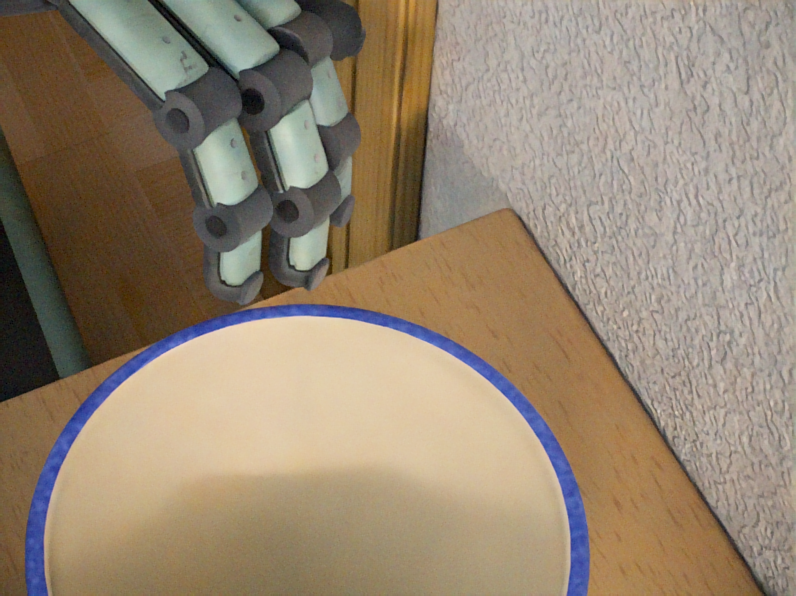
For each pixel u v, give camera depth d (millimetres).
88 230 1721
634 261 622
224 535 541
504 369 659
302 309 513
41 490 477
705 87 530
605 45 581
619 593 610
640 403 655
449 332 666
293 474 539
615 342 663
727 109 523
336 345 518
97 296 1679
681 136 556
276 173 436
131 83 416
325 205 442
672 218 583
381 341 515
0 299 1360
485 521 513
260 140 434
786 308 534
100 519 497
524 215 700
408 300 674
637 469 637
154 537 517
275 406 526
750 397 577
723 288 567
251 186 425
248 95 428
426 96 744
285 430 531
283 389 524
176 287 1689
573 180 645
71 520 485
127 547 506
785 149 501
